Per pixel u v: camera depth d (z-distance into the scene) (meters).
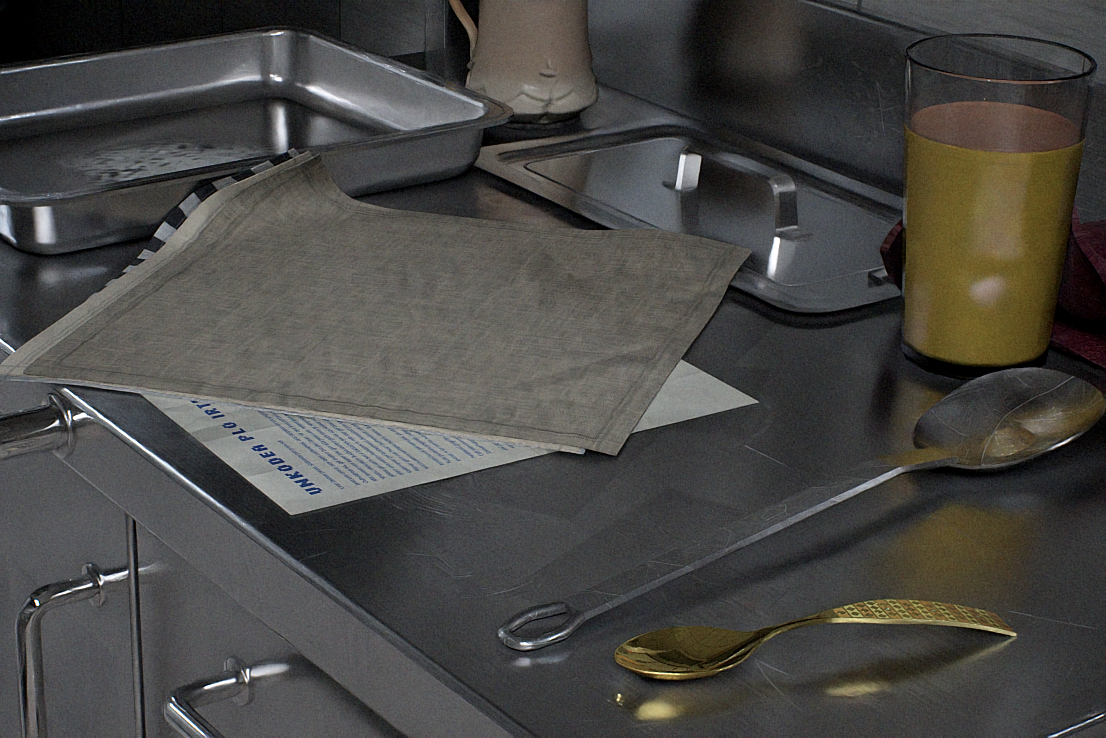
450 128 1.345
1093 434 1.062
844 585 0.918
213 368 1.098
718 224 1.322
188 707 0.990
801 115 1.435
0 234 1.258
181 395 1.071
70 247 1.242
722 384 1.104
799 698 0.836
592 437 1.035
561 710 0.824
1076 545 0.956
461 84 1.586
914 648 0.872
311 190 1.312
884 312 1.201
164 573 1.065
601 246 1.271
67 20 2.353
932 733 0.816
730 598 0.906
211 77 1.530
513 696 0.833
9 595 1.234
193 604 1.046
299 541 0.942
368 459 1.015
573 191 1.372
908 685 0.846
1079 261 1.100
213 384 1.080
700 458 1.027
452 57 1.652
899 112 1.365
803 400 1.090
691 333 1.160
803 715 0.825
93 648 1.153
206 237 1.266
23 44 2.458
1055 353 1.154
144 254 1.249
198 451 1.020
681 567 0.907
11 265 1.234
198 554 0.995
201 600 1.038
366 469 1.006
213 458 1.014
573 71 1.481
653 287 1.215
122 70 1.491
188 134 1.460
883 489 1.002
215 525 0.976
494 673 0.847
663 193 1.372
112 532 1.105
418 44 1.833
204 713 1.060
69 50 2.363
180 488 0.997
